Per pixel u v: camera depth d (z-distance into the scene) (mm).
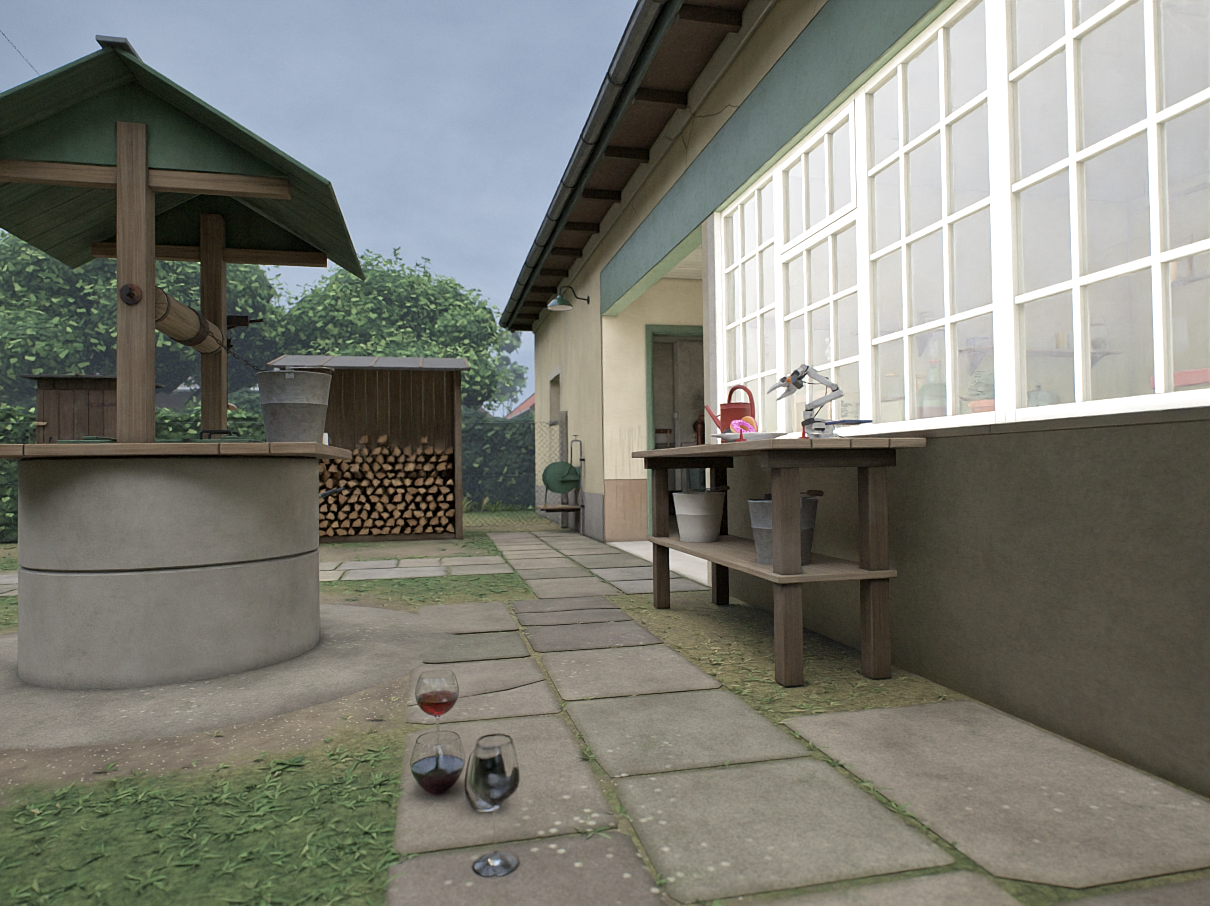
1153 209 1766
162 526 2565
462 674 2634
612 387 7318
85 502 2526
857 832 1464
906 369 2692
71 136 2541
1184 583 1650
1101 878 1292
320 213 2999
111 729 2113
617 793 1660
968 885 1274
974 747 1889
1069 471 1946
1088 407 1939
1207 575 1601
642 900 1243
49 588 2548
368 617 3683
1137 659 1763
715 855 1385
